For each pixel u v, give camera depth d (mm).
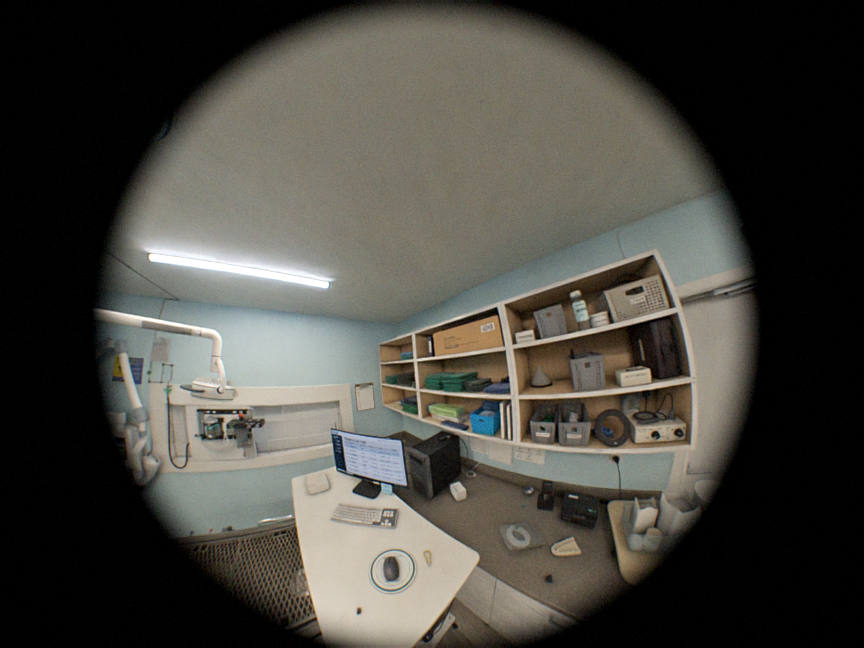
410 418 1729
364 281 980
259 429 849
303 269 723
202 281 466
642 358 323
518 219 543
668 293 199
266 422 916
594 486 384
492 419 707
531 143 236
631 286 305
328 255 670
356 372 1617
